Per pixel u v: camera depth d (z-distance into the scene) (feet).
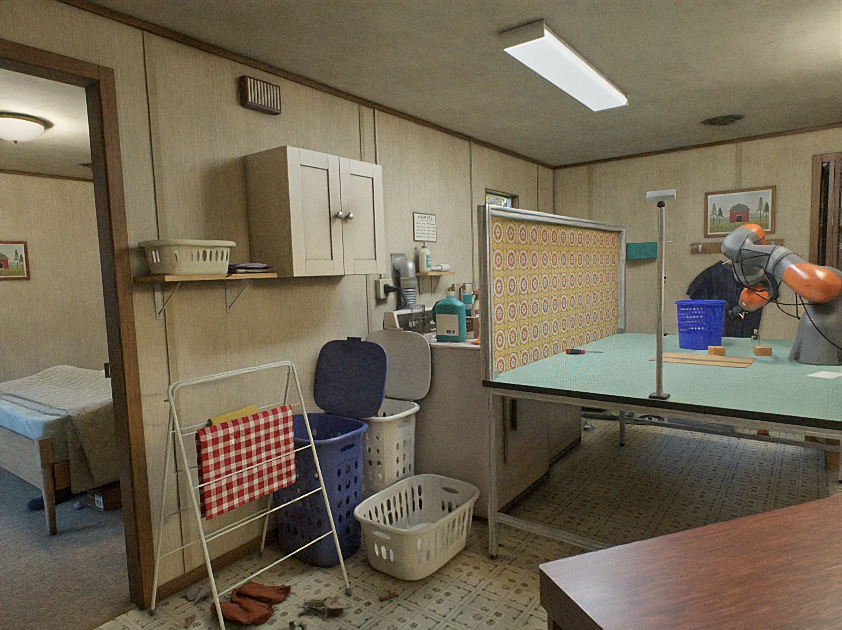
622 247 12.166
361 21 6.902
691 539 3.488
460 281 12.966
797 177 13.529
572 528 8.707
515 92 9.879
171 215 7.105
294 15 6.684
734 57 8.543
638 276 16.051
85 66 6.189
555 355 9.559
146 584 6.935
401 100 10.117
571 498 9.838
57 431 9.135
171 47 7.041
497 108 10.822
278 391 8.619
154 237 6.931
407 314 10.059
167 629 6.526
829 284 7.717
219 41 7.344
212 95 7.536
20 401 10.565
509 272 8.178
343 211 8.308
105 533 9.081
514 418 9.028
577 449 12.470
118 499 10.132
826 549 3.314
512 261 8.243
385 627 6.427
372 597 7.032
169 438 6.119
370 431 8.617
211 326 7.625
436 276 12.136
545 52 7.552
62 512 9.974
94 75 6.268
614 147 14.749
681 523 8.752
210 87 7.508
